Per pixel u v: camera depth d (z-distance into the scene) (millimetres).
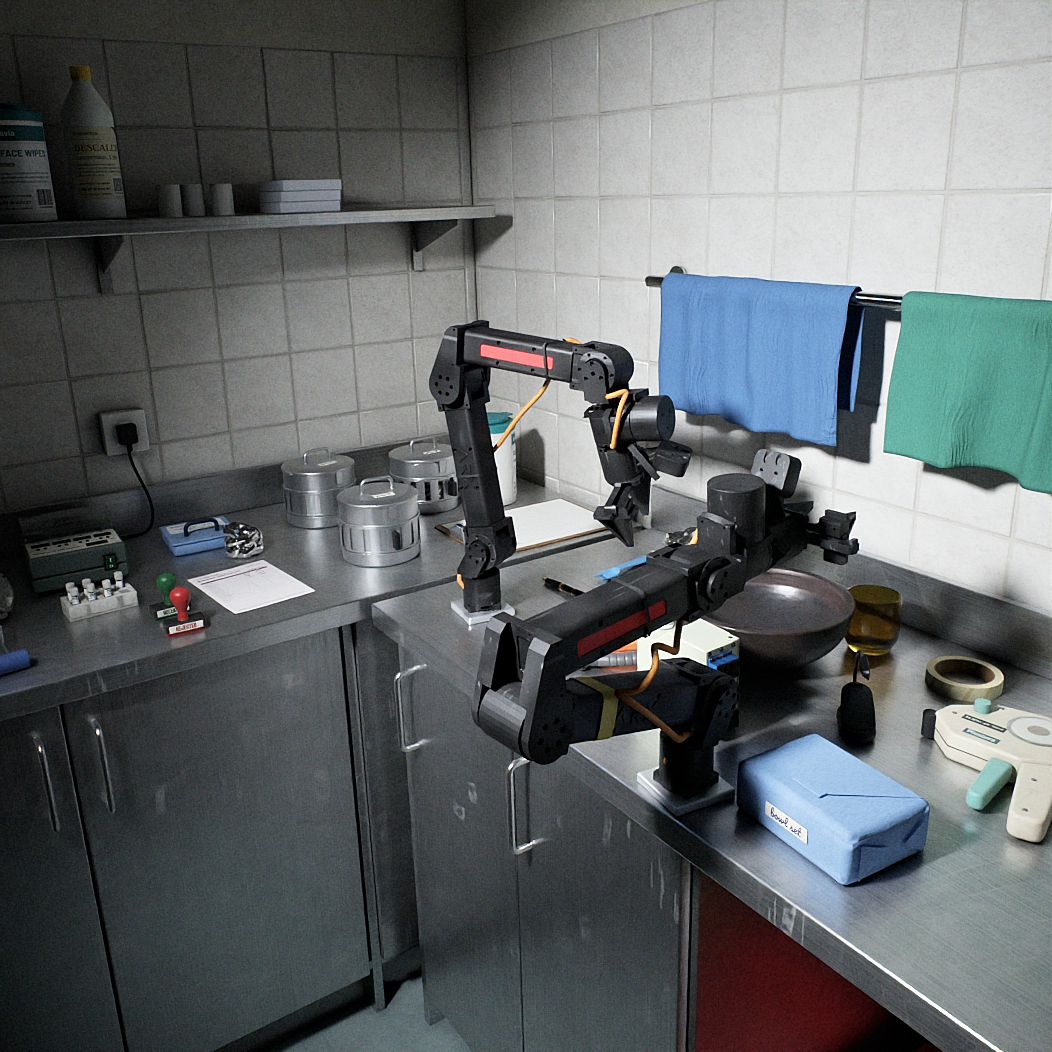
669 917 1168
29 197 1687
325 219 1928
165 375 2046
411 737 1705
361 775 1830
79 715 1491
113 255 1830
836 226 1519
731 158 1665
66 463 1978
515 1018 1575
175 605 1562
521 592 1696
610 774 1166
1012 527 1377
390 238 2254
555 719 908
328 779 1770
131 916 1617
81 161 1744
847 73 1452
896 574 1524
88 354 1954
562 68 1983
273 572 1818
